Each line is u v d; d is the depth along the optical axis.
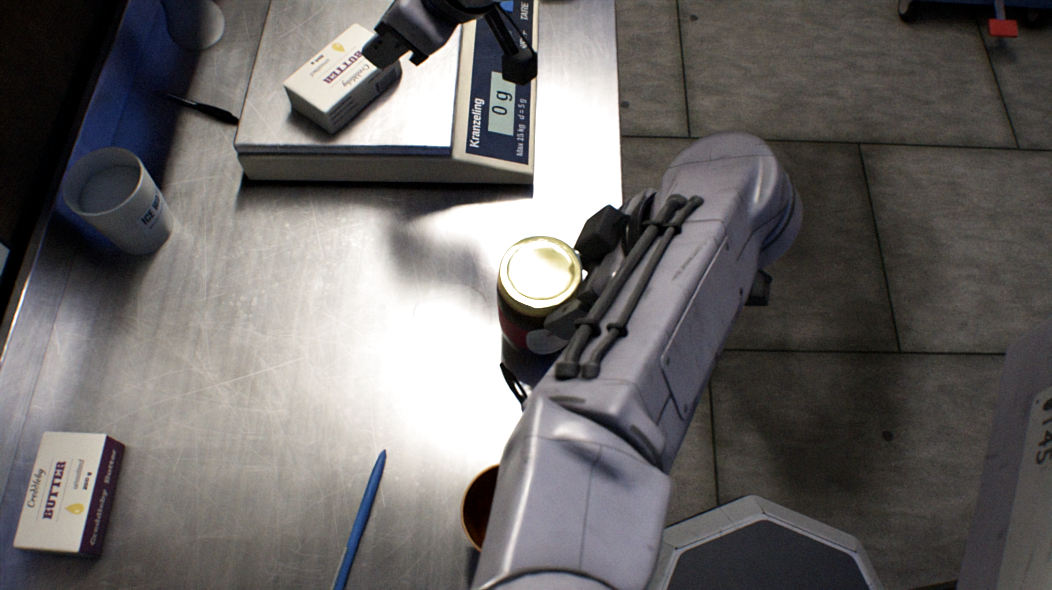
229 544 0.682
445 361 0.760
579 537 0.295
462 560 0.677
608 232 0.563
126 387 0.748
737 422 1.653
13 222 0.743
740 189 0.443
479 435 0.727
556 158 0.866
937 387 1.684
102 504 0.678
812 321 1.757
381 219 0.832
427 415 0.735
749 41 2.135
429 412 0.737
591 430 0.318
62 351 0.765
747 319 1.760
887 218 1.879
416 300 0.789
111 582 0.666
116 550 0.679
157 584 0.666
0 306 0.776
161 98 0.909
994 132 1.998
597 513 0.303
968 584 0.454
